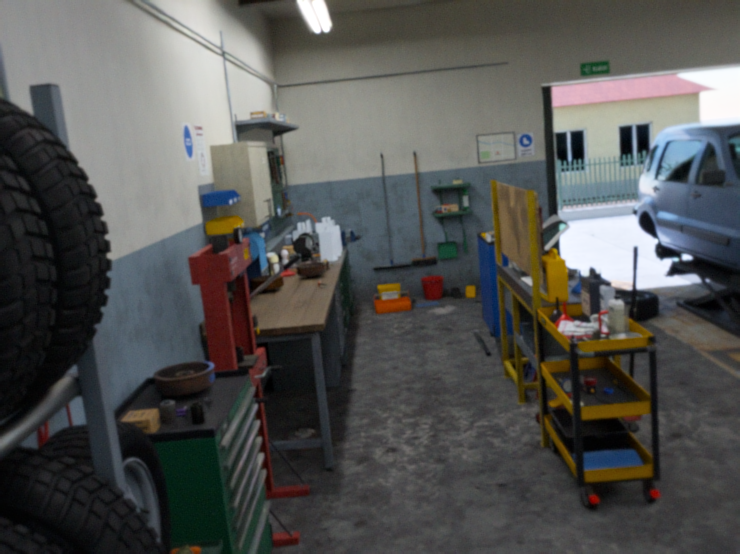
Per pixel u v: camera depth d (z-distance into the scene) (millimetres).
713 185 6536
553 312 4130
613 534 3383
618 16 8493
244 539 2740
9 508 1187
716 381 5179
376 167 8806
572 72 8602
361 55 8588
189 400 2866
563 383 3905
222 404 2780
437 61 8593
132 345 3087
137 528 1306
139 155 3414
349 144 8762
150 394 2992
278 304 4816
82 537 1202
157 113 3762
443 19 8513
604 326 3781
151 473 2042
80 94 2791
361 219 8912
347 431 4938
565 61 8582
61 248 1124
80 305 1171
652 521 3457
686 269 6984
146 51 3676
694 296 7678
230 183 4901
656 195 7549
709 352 5827
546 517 3587
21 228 964
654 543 3276
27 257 965
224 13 5829
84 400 1369
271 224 6887
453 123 8711
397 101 8673
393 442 4679
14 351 954
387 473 4246
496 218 5490
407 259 8991
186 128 4300
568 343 3528
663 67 8585
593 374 4156
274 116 6704
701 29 8510
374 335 7391
